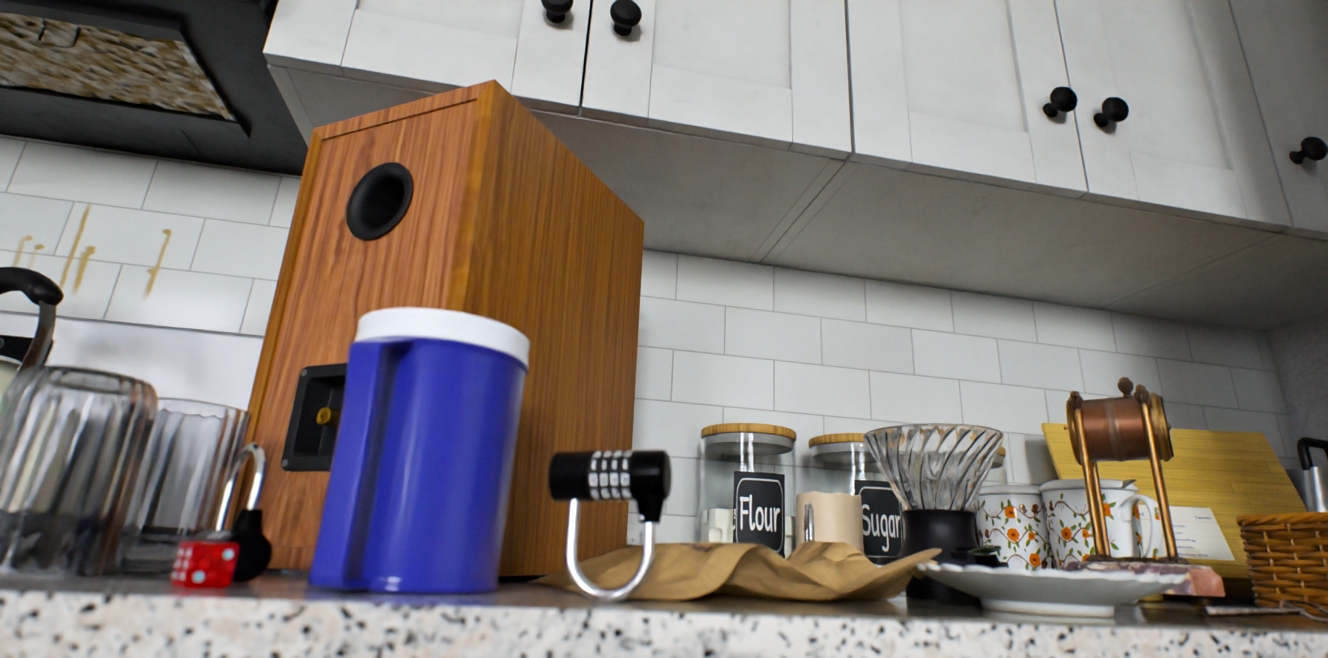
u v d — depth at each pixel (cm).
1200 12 99.5
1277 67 99.3
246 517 37.0
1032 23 91.1
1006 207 87.7
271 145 89.4
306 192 59.7
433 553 33.9
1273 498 93.9
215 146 90.3
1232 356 122.0
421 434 35.3
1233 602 98.4
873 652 30.4
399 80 69.5
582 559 59.4
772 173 82.6
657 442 95.1
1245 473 96.2
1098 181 84.5
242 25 68.8
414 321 37.1
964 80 86.2
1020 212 88.8
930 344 109.5
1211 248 95.8
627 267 72.7
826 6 84.1
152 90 78.3
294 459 50.3
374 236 54.3
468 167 52.6
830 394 103.0
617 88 73.8
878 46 83.9
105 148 92.0
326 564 31.0
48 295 63.5
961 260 103.2
